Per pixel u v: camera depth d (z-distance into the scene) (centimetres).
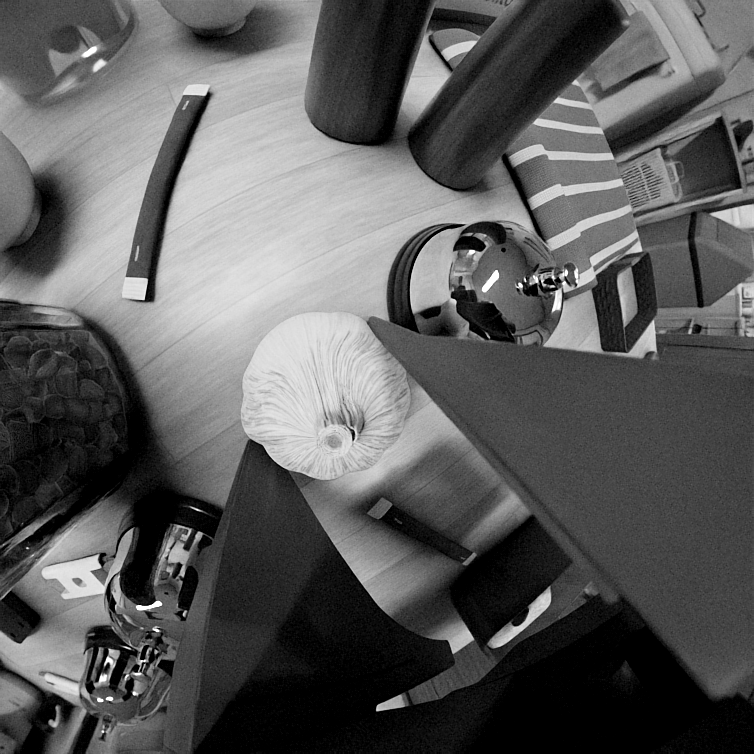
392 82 6.3
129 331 7.4
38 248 5.3
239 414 9.2
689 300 67.7
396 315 10.0
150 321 7.7
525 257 6.8
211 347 8.6
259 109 7.7
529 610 12.7
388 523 11.4
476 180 10.5
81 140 5.1
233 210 8.2
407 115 9.8
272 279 9.1
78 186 5.6
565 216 11.5
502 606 11.0
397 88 6.7
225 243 8.3
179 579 5.8
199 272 8.1
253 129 7.8
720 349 76.3
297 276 9.4
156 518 7.2
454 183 10.5
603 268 15.3
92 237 6.3
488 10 8.8
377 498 11.6
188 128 6.6
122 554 5.7
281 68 7.6
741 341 67.0
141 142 6.3
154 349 7.9
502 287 6.7
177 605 5.2
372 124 8.2
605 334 15.8
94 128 5.2
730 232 45.7
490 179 11.6
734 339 71.4
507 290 6.7
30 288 5.4
